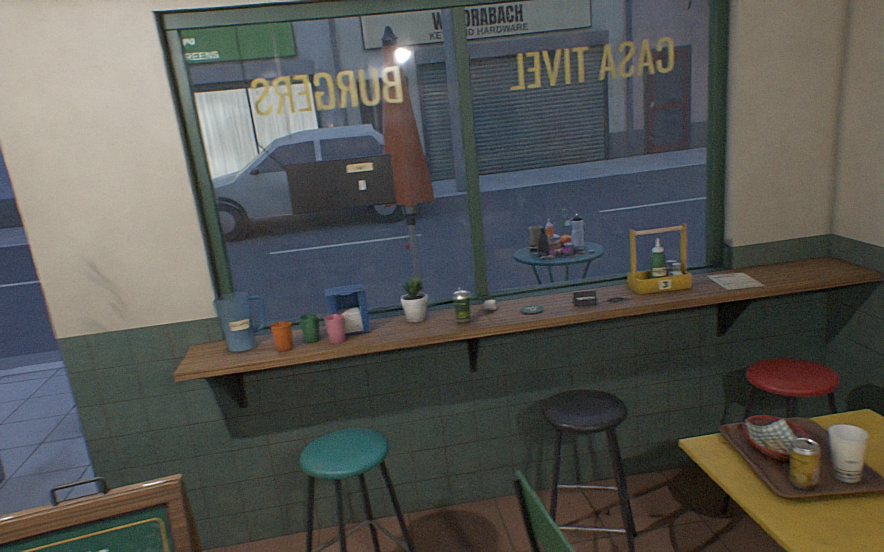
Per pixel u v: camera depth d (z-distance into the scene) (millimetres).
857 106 2836
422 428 3047
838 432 1855
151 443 2885
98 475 2888
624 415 2463
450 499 3161
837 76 2895
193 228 2681
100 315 2718
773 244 3055
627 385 3138
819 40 2844
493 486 3176
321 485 3048
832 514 1714
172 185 2629
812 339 3210
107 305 2712
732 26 2824
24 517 1827
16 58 2450
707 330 3121
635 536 2832
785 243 3062
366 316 2697
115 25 2464
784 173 2974
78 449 4115
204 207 2734
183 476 2943
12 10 2413
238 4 2501
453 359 2982
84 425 2824
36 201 2578
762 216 3012
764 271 2975
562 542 1586
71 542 1857
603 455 3216
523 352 3021
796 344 3205
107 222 2631
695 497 3056
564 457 3189
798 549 1605
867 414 2154
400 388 2982
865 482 1820
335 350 2569
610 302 2778
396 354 2938
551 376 3072
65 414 4630
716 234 3080
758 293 2759
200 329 2789
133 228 2650
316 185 2743
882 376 2903
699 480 3176
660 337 3097
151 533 1905
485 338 2978
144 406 2839
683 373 3162
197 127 2654
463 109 2782
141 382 2811
